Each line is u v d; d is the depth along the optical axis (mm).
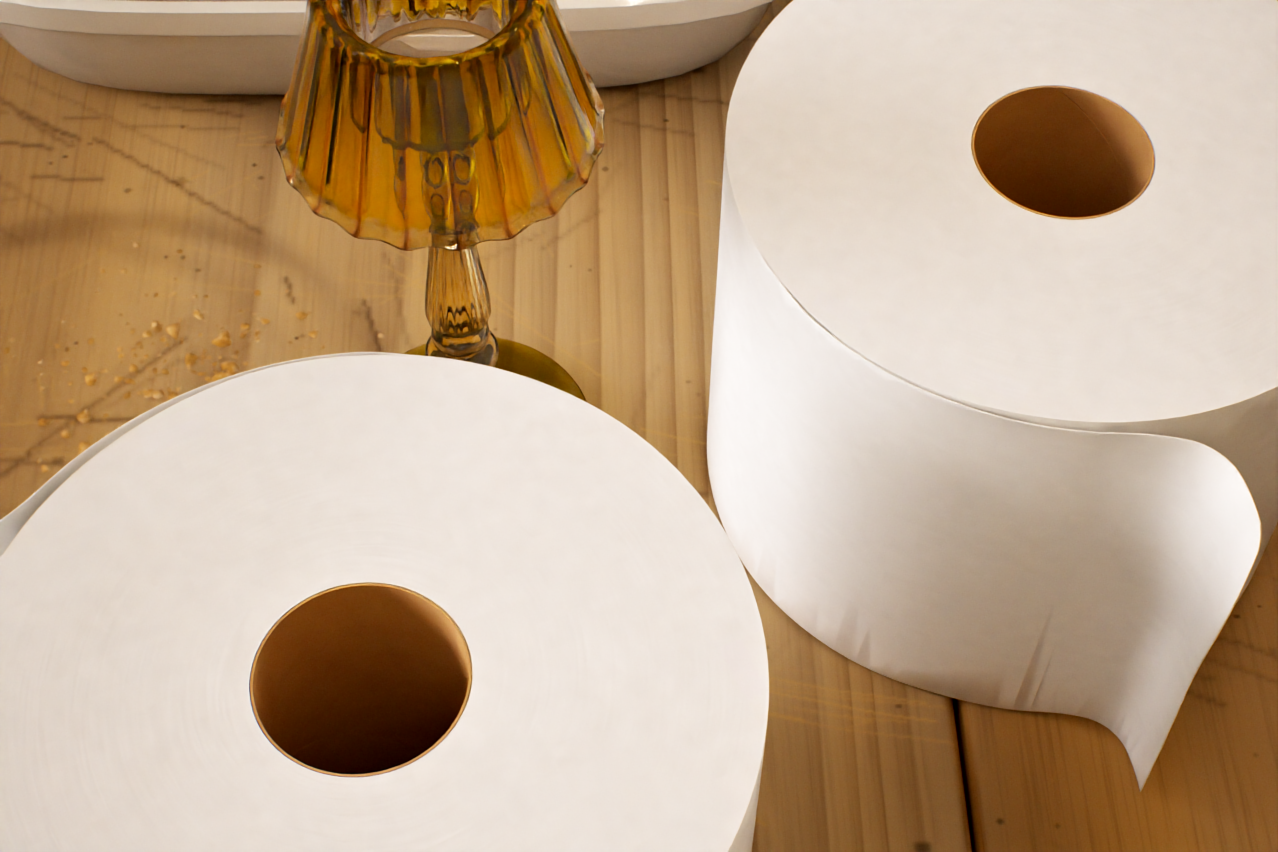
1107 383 380
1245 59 430
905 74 425
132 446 368
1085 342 386
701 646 347
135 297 519
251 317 516
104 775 331
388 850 324
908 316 388
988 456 387
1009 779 447
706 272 528
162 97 559
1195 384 380
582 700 340
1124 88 424
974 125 417
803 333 394
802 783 446
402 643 367
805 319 390
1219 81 426
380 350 511
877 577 433
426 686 377
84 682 340
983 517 402
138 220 534
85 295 519
